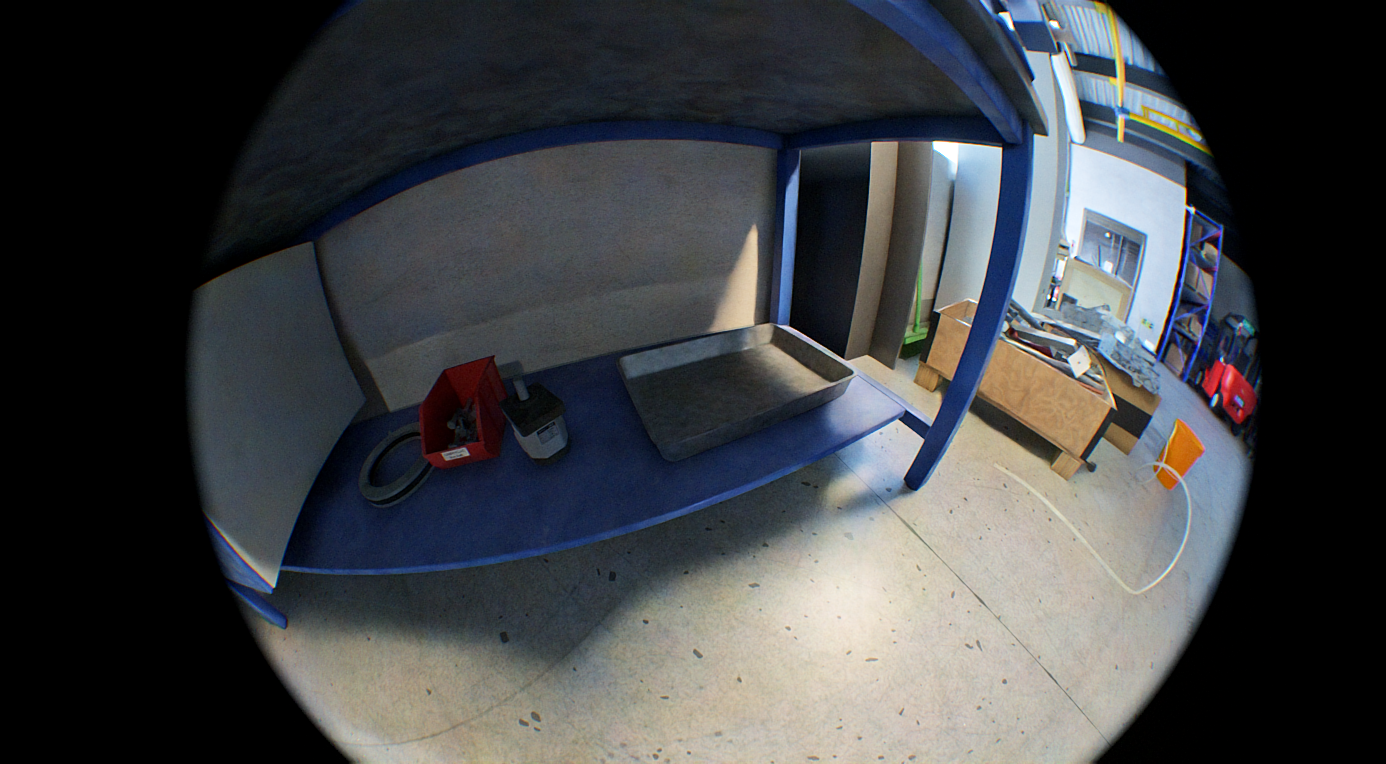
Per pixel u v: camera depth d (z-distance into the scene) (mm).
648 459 498
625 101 402
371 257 390
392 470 385
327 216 212
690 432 556
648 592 442
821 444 527
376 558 217
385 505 306
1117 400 531
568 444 497
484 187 496
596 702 252
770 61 267
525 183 545
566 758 147
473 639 281
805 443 531
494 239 576
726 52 246
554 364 820
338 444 390
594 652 330
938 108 289
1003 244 316
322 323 288
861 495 622
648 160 652
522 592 397
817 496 630
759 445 529
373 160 190
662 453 481
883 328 1102
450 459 402
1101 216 2267
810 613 404
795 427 569
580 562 478
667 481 458
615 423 576
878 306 1097
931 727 166
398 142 198
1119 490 382
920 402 921
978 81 129
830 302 911
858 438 553
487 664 250
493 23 84
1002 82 133
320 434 257
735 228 860
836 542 526
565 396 652
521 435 399
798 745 199
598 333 841
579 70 244
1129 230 1687
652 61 260
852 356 1172
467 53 108
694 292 913
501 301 661
